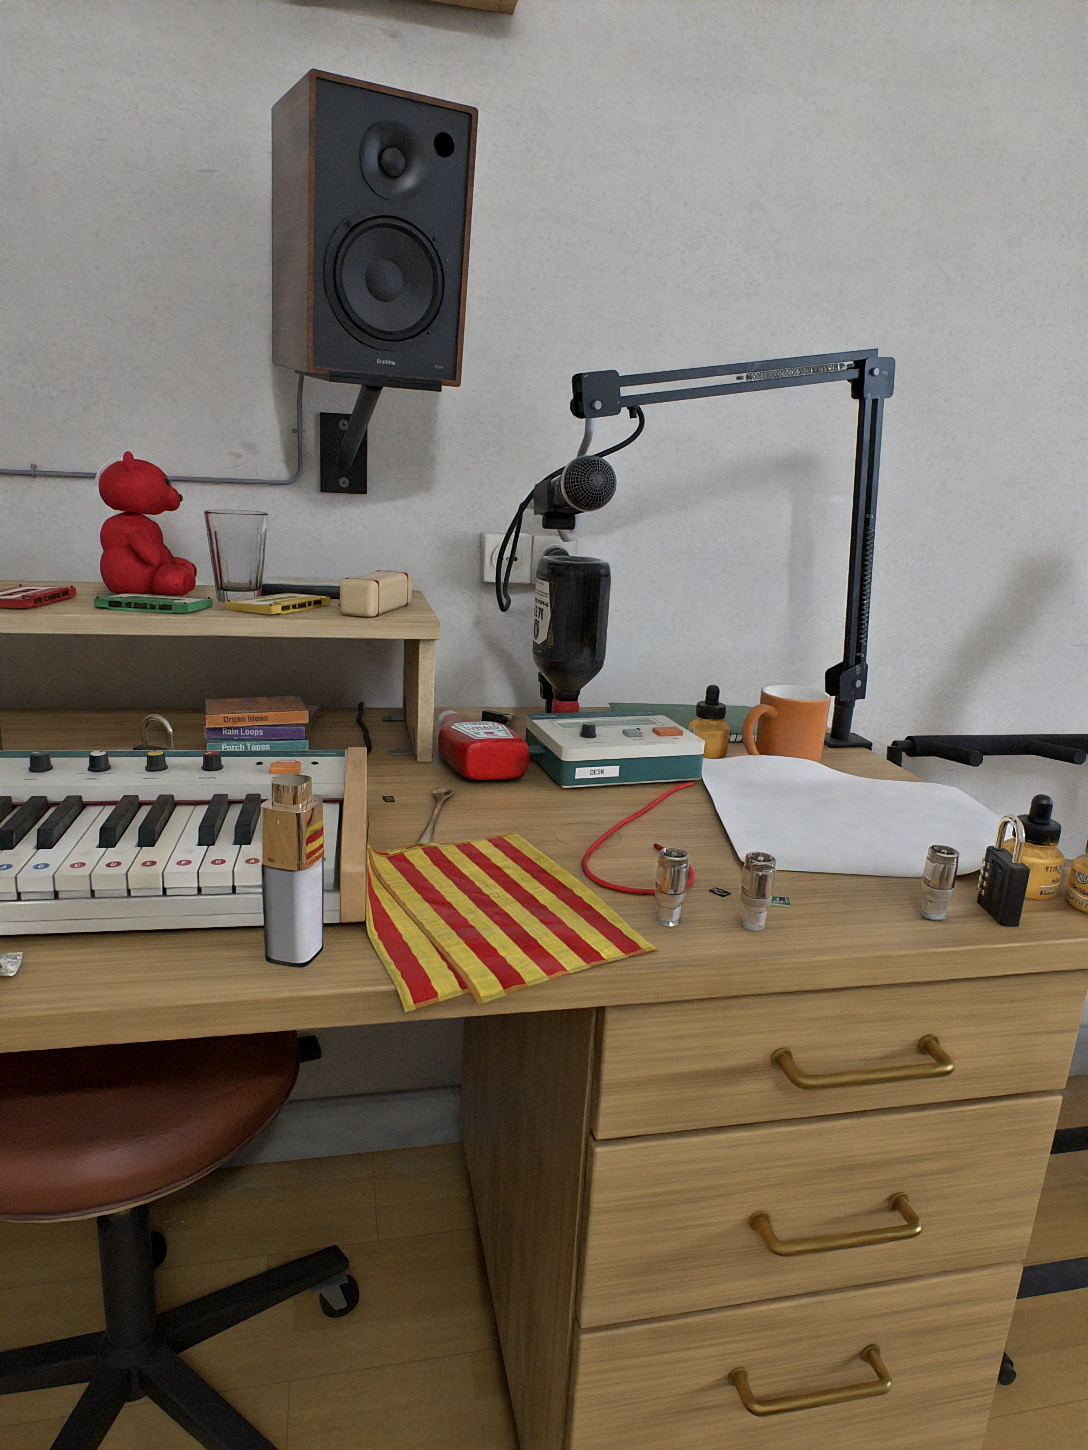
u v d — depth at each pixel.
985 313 1.353
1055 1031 0.776
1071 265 1.362
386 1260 1.290
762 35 1.188
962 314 1.346
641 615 1.362
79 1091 0.829
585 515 1.304
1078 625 1.532
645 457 1.301
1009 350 1.376
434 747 1.122
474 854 0.818
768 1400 0.778
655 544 1.338
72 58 1.040
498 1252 1.114
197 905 0.655
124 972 0.610
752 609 1.398
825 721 1.071
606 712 1.138
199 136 1.086
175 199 1.097
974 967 0.715
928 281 1.322
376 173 0.896
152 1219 1.336
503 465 1.261
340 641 1.277
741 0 1.172
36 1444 1.029
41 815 0.733
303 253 0.907
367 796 0.949
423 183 0.917
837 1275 0.797
